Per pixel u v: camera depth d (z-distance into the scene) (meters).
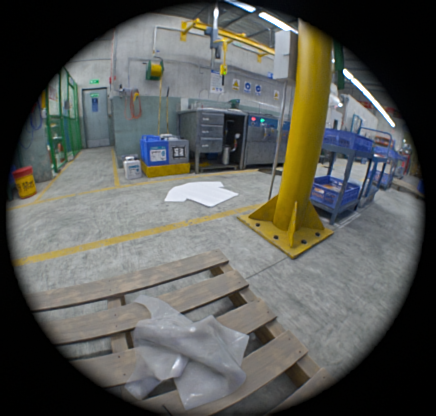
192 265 0.743
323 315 0.652
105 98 5.107
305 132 0.932
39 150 1.922
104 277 0.785
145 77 2.310
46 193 1.702
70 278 0.739
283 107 1.042
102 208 1.440
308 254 1.032
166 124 2.815
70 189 1.831
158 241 1.086
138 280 0.645
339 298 0.725
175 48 2.294
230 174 2.611
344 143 1.252
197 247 1.058
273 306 0.709
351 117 5.934
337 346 0.515
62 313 0.563
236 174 2.631
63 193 1.715
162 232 1.177
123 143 2.590
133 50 2.017
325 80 0.779
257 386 0.341
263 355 0.420
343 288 0.778
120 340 0.442
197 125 2.227
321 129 0.913
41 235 1.006
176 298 0.589
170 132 2.909
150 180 2.187
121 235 1.112
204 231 1.218
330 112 3.794
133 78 2.230
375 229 1.333
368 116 6.921
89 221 1.235
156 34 2.041
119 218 1.307
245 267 0.924
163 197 1.714
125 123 2.476
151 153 2.184
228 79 2.982
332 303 0.704
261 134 2.813
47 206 1.410
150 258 0.943
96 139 5.547
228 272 0.717
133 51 2.025
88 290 0.566
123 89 2.180
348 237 1.212
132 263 0.896
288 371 0.439
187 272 0.705
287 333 0.479
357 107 5.955
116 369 0.348
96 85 4.645
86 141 5.367
